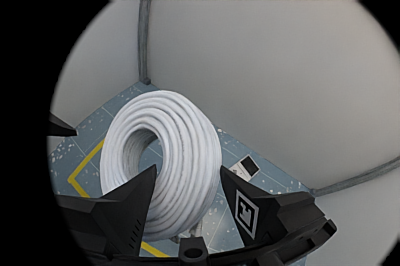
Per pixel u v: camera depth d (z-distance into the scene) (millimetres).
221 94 462
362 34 164
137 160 158
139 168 370
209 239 358
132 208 59
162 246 289
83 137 302
